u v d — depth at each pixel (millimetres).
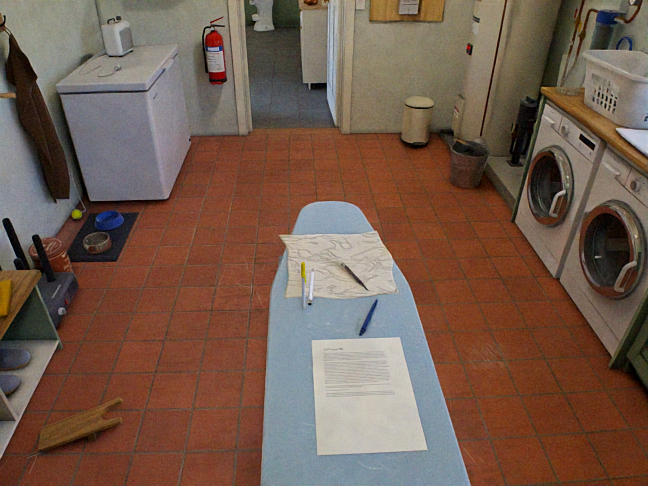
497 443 1888
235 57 4025
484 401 2053
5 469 1775
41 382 2117
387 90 4264
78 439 1889
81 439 1890
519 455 1844
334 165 3920
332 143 4283
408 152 4137
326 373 1068
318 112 4927
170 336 2360
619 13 2935
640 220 2029
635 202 2047
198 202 3426
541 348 2302
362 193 3542
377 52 4073
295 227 1554
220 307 2534
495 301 2580
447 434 944
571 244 2585
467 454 1850
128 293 2620
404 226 3181
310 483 862
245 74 4201
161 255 2907
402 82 4229
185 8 3802
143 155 3182
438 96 4315
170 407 2022
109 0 3735
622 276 2021
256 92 5457
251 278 2732
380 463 894
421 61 4132
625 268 1999
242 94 4206
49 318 2169
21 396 1971
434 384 1045
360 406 997
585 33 3188
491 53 3544
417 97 4136
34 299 2095
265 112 4923
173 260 2866
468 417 1988
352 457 904
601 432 1921
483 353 2277
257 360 2240
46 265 2459
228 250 2952
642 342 2022
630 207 2092
